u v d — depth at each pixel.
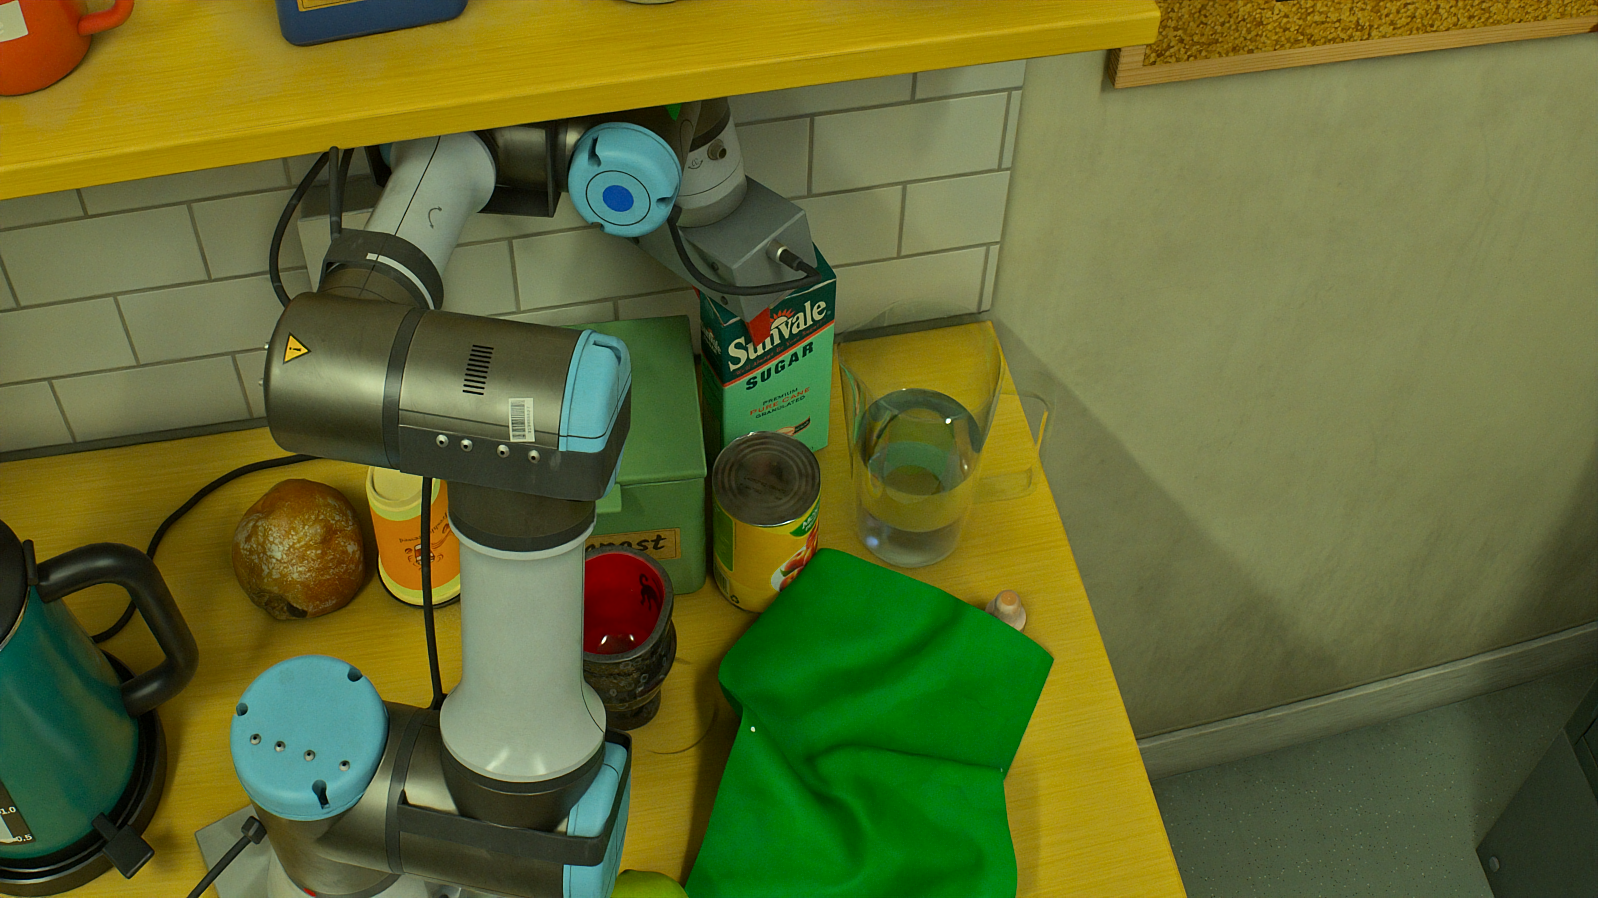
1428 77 1.293
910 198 1.266
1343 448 1.633
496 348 0.779
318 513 1.172
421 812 0.858
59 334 1.204
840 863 1.039
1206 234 1.371
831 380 1.326
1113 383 1.485
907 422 1.084
